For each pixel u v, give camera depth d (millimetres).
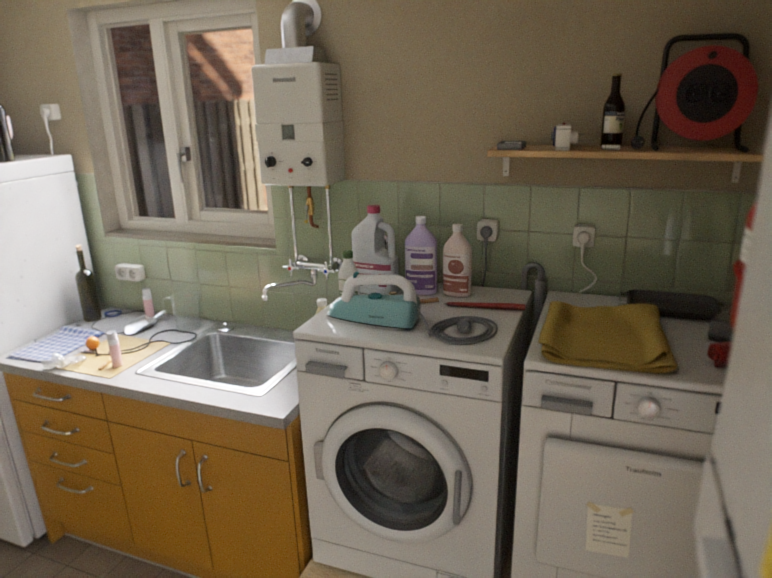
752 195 1666
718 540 645
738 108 1485
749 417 611
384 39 1906
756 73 1575
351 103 2014
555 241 1910
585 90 1742
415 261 1888
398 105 1959
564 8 1694
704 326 1607
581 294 1886
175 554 2208
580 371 1389
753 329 630
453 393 1528
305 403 1721
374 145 2033
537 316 1965
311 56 1873
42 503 2432
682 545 1391
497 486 1577
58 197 2446
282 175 2005
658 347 1391
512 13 1747
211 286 2480
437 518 1631
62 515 2406
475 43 1811
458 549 1690
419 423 1561
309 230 2225
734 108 1488
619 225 1823
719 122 1509
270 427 1825
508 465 1761
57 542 2515
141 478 2136
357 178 2094
